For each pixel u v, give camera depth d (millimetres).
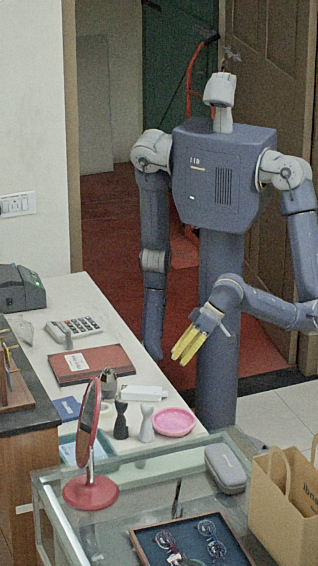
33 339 3267
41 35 3407
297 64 4066
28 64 3437
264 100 4495
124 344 3288
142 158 3320
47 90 3501
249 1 4518
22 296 3455
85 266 5519
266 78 4434
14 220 3670
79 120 6561
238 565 2160
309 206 3114
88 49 6409
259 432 4150
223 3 5271
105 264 5537
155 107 6454
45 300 3485
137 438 2835
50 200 3685
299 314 3040
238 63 4769
